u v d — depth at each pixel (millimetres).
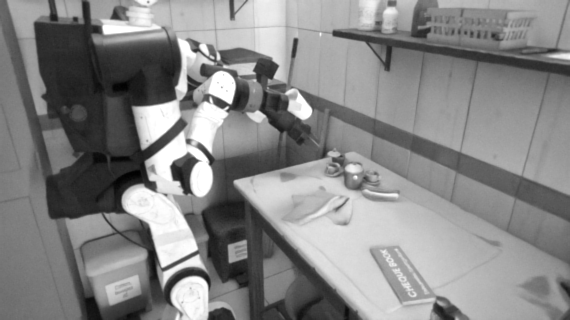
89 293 1985
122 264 1710
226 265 2033
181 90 908
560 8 927
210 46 1303
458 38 982
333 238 1119
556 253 1051
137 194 983
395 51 1405
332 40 1710
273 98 1066
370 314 859
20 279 1376
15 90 1180
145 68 719
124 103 859
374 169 1550
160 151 776
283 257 2298
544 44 973
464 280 961
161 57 725
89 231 1874
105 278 1695
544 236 1070
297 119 1417
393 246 1065
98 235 1904
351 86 1660
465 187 1261
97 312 1903
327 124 1839
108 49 682
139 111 749
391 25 1227
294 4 1915
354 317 971
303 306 1683
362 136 1663
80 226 1844
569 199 994
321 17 1746
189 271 1164
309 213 1230
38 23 757
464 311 868
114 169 956
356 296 909
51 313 1477
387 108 1498
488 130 1151
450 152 1285
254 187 1406
